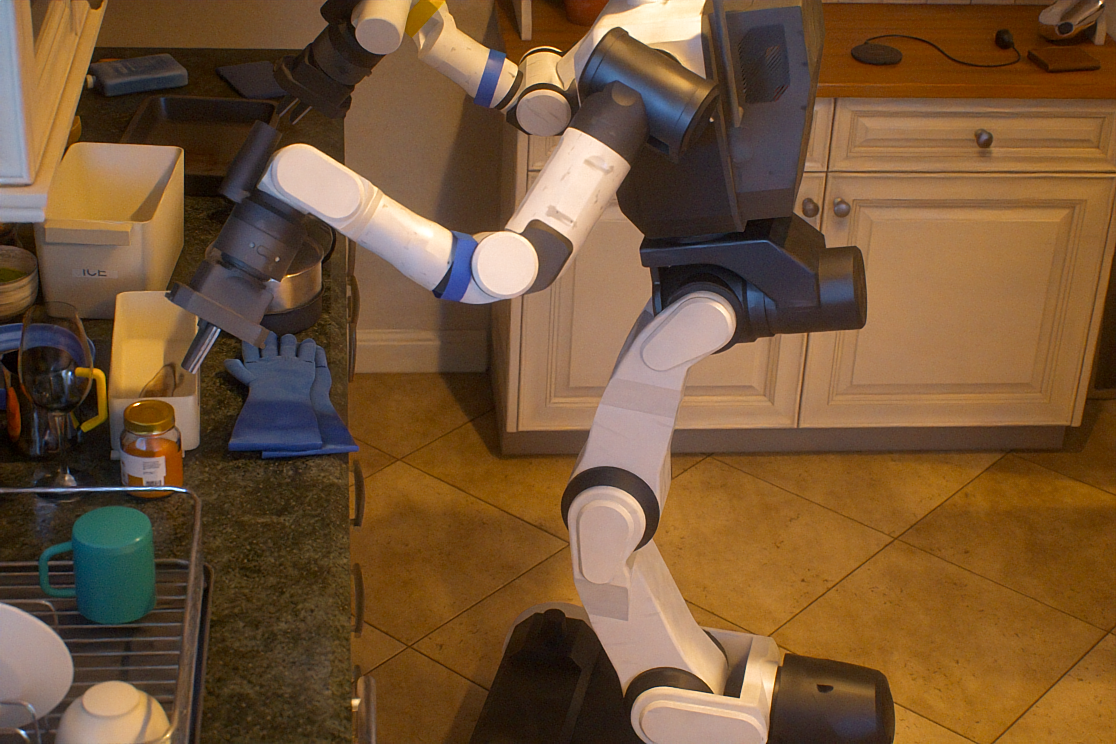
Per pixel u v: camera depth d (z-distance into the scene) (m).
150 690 2.056
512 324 4.030
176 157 2.913
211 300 2.340
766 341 4.115
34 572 2.185
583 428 4.159
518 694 3.248
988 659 3.708
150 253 2.709
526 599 3.810
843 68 3.894
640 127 2.425
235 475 2.427
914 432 4.330
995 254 4.057
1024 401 4.229
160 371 2.634
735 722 3.021
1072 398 4.234
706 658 3.101
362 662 3.620
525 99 2.895
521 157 3.861
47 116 2.159
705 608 3.811
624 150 2.422
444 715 3.499
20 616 1.833
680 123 2.408
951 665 3.687
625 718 3.242
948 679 3.650
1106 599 3.894
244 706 2.046
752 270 2.716
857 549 4.007
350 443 2.483
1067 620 3.826
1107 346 4.534
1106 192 4.016
